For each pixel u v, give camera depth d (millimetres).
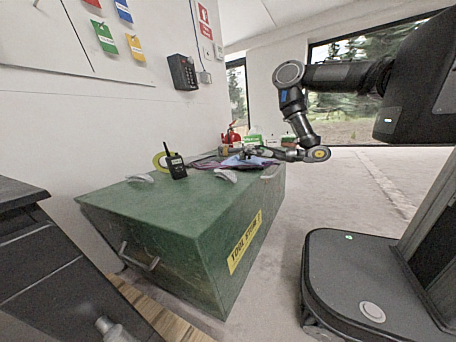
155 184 585
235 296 551
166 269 487
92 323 224
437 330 350
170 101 910
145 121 798
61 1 497
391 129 277
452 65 199
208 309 505
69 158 572
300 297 538
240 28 2246
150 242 427
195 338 469
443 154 2108
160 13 791
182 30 916
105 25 579
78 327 210
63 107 542
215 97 1270
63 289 191
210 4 1083
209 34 1106
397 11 1883
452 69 200
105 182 681
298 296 623
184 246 344
